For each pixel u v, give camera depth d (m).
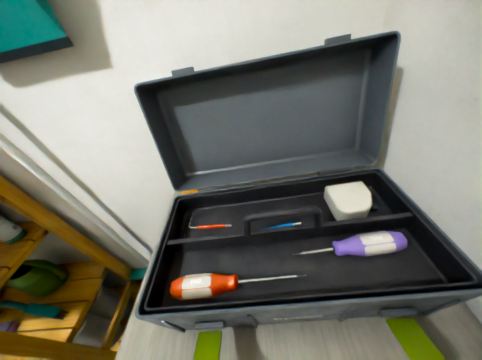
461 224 0.258
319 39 0.357
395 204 0.295
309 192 0.362
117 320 0.857
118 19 0.330
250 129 0.363
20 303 0.727
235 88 0.330
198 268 0.291
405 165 0.340
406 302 0.201
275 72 0.318
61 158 0.524
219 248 0.310
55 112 0.438
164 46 0.358
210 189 0.363
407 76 0.308
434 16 0.253
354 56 0.305
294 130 0.363
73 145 0.498
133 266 0.999
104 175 0.570
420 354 0.183
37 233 0.626
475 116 0.223
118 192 0.621
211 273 0.260
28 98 0.415
